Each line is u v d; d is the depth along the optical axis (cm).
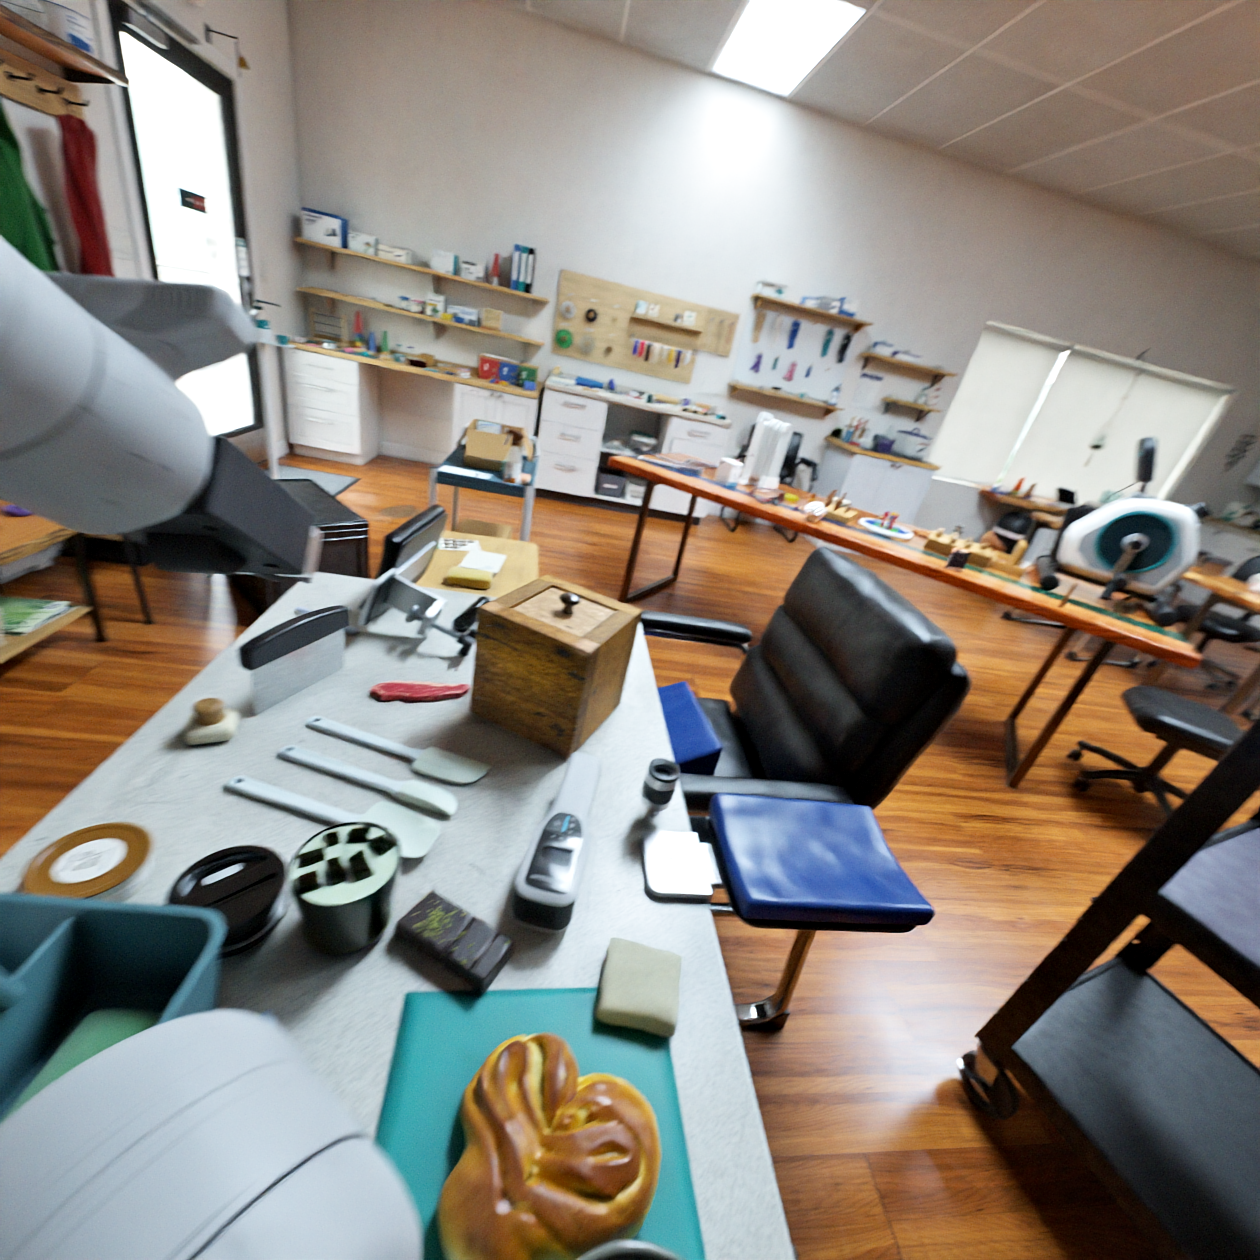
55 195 213.7
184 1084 14.6
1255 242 447.4
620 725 89.7
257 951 49.5
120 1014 40.7
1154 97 301.1
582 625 78.7
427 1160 39.7
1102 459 562.4
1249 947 84.9
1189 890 93.7
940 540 240.4
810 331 468.7
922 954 150.3
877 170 421.3
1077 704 319.6
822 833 71.7
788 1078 116.7
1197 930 86.2
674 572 356.8
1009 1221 103.3
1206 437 554.8
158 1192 12.7
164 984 44.6
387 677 88.0
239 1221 12.6
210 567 27.7
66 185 207.9
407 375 452.7
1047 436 544.9
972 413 526.4
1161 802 222.7
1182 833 87.3
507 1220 35.0
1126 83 295.3
